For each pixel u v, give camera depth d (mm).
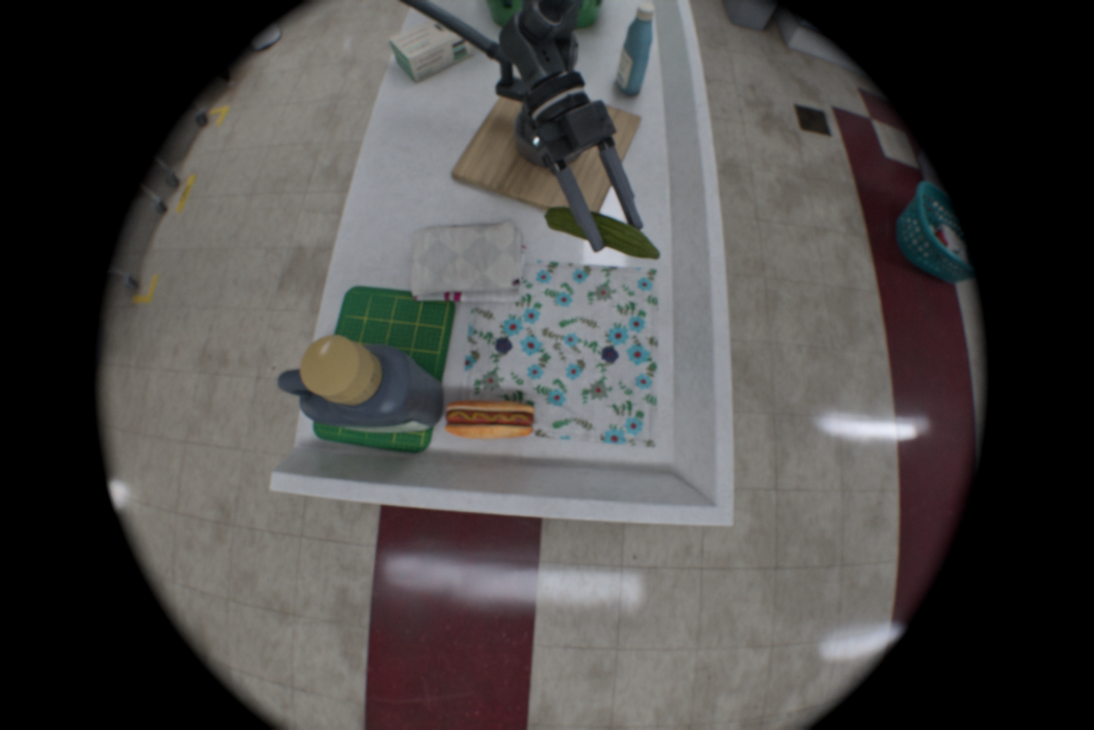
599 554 1395
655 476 657
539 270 741
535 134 395
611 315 723
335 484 574
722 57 1953
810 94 1916
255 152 1772
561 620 1343
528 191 759
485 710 1266
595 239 437
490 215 767
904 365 1569
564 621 1342
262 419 1482
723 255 667
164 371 1518
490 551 1392
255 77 1907
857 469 1468
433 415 617
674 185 773
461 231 737
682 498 594
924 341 1597
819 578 1375
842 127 1868
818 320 1607
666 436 677
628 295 732
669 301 732
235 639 1289
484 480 609
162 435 1457
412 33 798
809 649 1314
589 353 707
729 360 625
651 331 717
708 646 1323
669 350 711
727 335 634
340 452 660
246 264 1631
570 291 733
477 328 714
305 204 1699
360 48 1937
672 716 1265
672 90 817
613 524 1418
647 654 1317
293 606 1331
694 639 1329
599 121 374
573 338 713
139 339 1549
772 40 2019
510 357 703
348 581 1358
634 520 570
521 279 732
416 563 1378
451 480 603
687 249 716
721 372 621
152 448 1444
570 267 743
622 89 832
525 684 1290
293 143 1781
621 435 675
